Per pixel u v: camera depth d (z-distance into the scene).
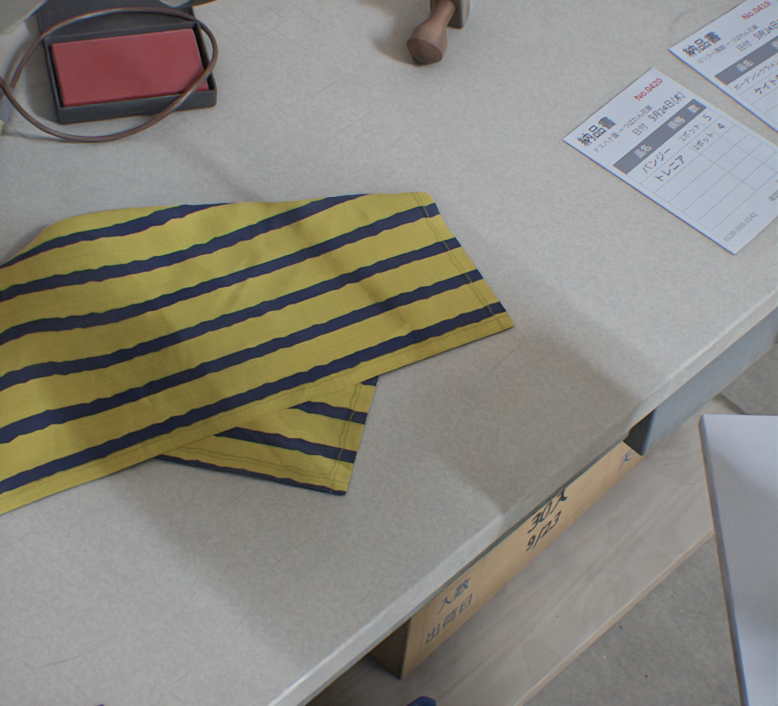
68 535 1.192
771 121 1.450
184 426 1.244
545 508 1.807
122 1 1.477
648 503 1.919
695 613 2.071
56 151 1.384
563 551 1.878
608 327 1.321
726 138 1.436
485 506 1.226
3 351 1.242
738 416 1.277
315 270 1.330
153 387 1.261
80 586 1.171
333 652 1.156
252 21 1.478
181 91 1.408
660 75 1.472
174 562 1.186
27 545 1.186
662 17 1.513
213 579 1.180
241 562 1.189
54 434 1.228
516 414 1.271
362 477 1.233
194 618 1.163
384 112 1.429
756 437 1.267
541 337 1.312
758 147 1.433
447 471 1.240
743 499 1.237
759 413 2.238
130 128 1.402
